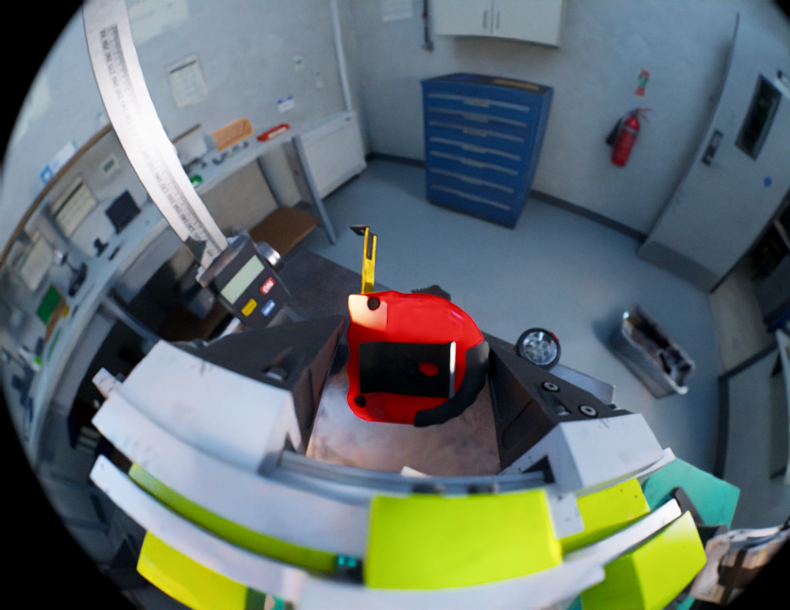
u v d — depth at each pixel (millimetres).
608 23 780
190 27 518
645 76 898
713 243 1105
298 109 1578
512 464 69
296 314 320
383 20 1389
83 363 321
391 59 1676
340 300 382
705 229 1102
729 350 1012
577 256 1643
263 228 1643
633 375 1070
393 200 2098
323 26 1284
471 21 1023
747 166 633
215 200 1308
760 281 1373
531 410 72
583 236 1779
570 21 904
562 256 1644
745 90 372
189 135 938
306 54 1340
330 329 91
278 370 54
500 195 1607
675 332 1193
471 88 1171
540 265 1595
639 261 1604
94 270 486
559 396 75
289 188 1871
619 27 759
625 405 975
